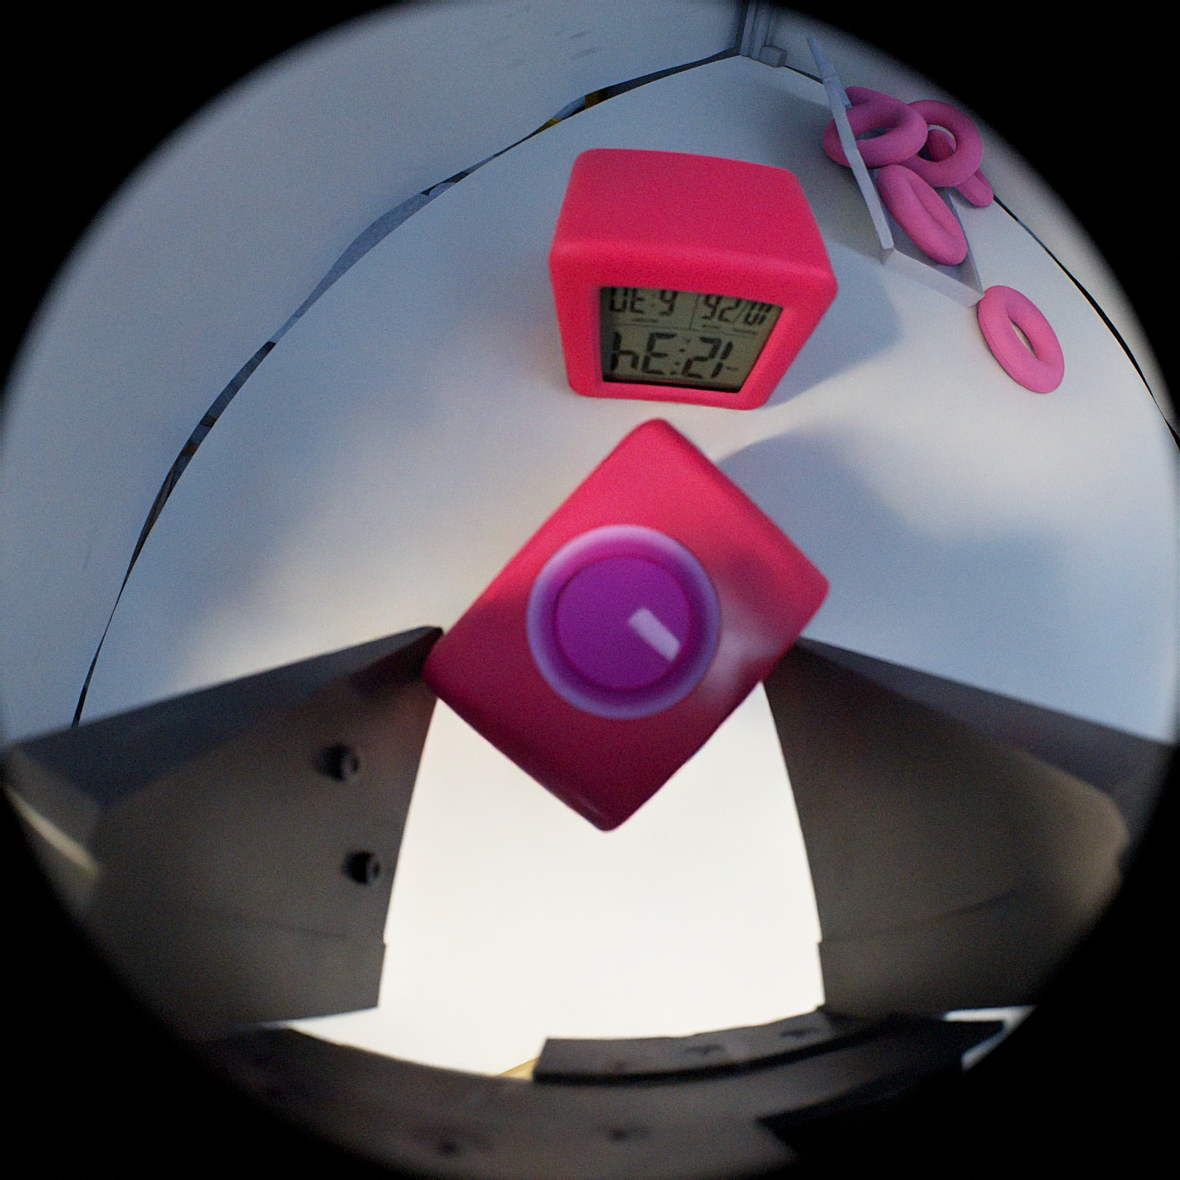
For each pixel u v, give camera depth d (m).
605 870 0.158
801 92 0.180
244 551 0.176
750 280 0.090
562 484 0.168
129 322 0.108
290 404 0.179
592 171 0.090
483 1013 0.155
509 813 0.162
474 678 0.084
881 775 0.054
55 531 0.123
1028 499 0.155
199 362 0.158
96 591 0.164
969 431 0.159
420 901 0.161
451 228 0.181
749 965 0.150
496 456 0.171
